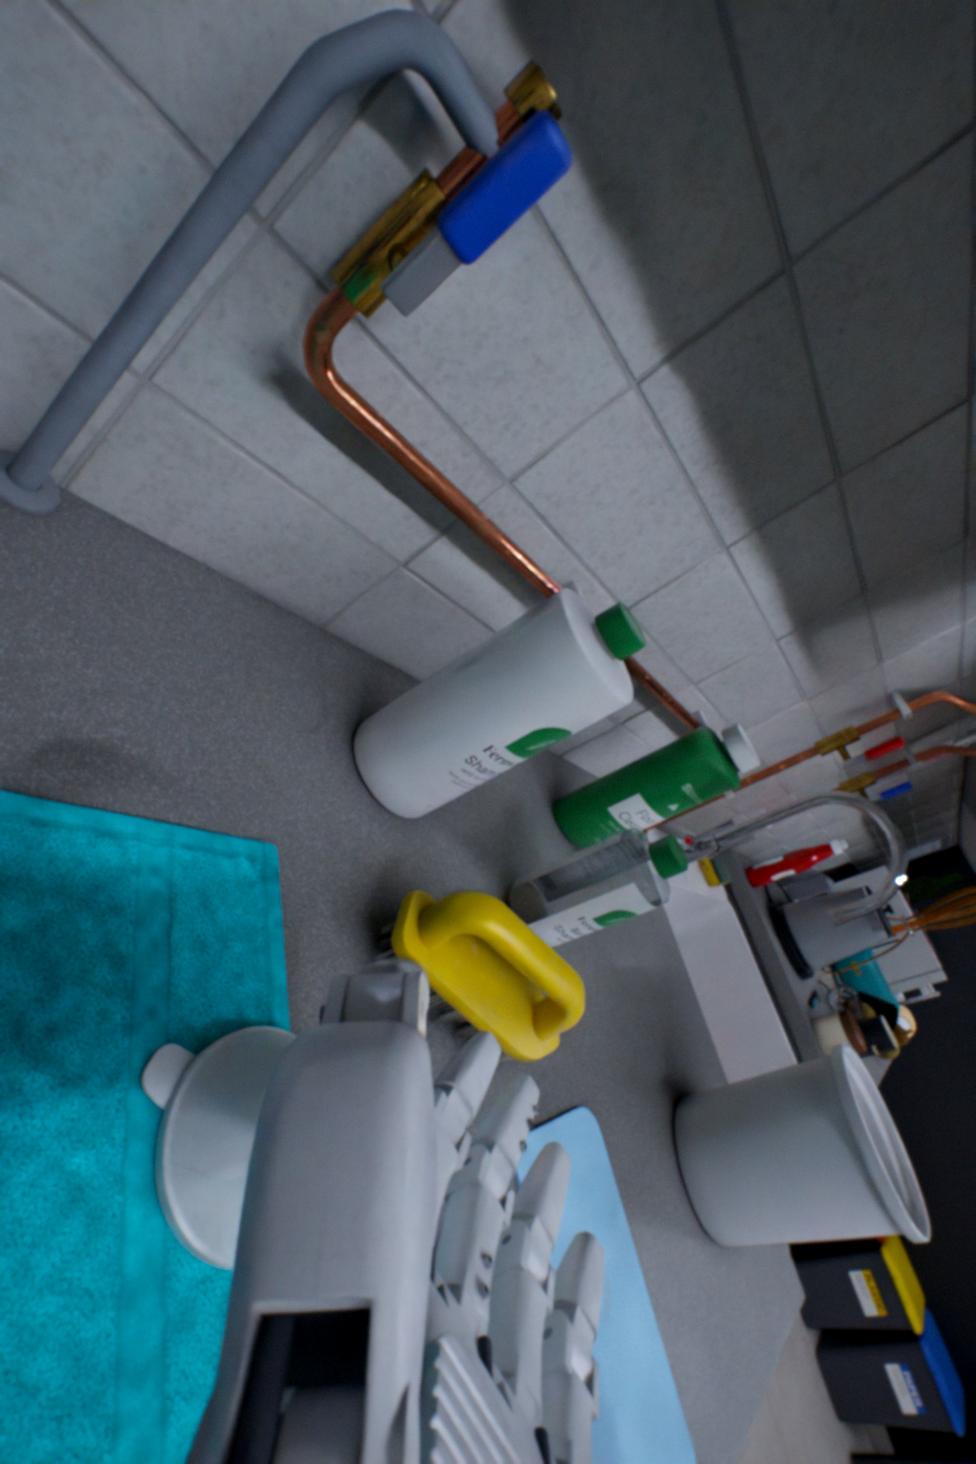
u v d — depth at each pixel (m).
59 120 0.232
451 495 0.392
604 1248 0.414
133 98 0.232
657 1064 0.614
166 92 0.233
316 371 0.307
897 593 0.669
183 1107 0.237
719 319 0.365
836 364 0.407
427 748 0.421
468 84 0.229
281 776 0.386
